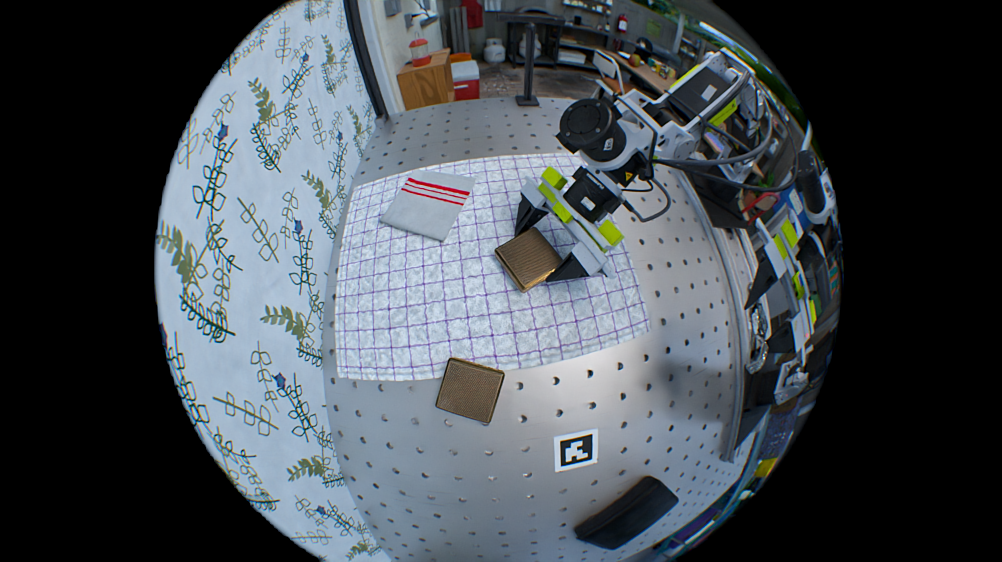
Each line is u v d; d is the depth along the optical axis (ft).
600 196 0.891
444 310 1.123
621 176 0.827
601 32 5.249
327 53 0.686
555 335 1.069
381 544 0.405
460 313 1.117
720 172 1.088
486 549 0.515
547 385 0.989
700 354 0.975
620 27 5.274
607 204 0.904
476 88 5.618
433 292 1.159
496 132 1.662
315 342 0.988
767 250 0.385
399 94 2.817
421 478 0.777
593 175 0.872
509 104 1.862
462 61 6.131
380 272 1.204
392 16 1.576
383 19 1.393
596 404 0.936
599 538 0.416
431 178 1.438
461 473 0.804
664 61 5.376
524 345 1.055
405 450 0.845
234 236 0.446
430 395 0.973
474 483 0.779
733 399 0.784
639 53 6.082
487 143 1.604
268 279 0.683
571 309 1.115
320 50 0.592
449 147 1.599
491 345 1.057
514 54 7.003
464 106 1.864
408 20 2.095
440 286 1.171
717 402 0.815
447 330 1.086
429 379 1.004
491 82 7.001
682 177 1.462
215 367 0.217
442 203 1.352
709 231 1.262
